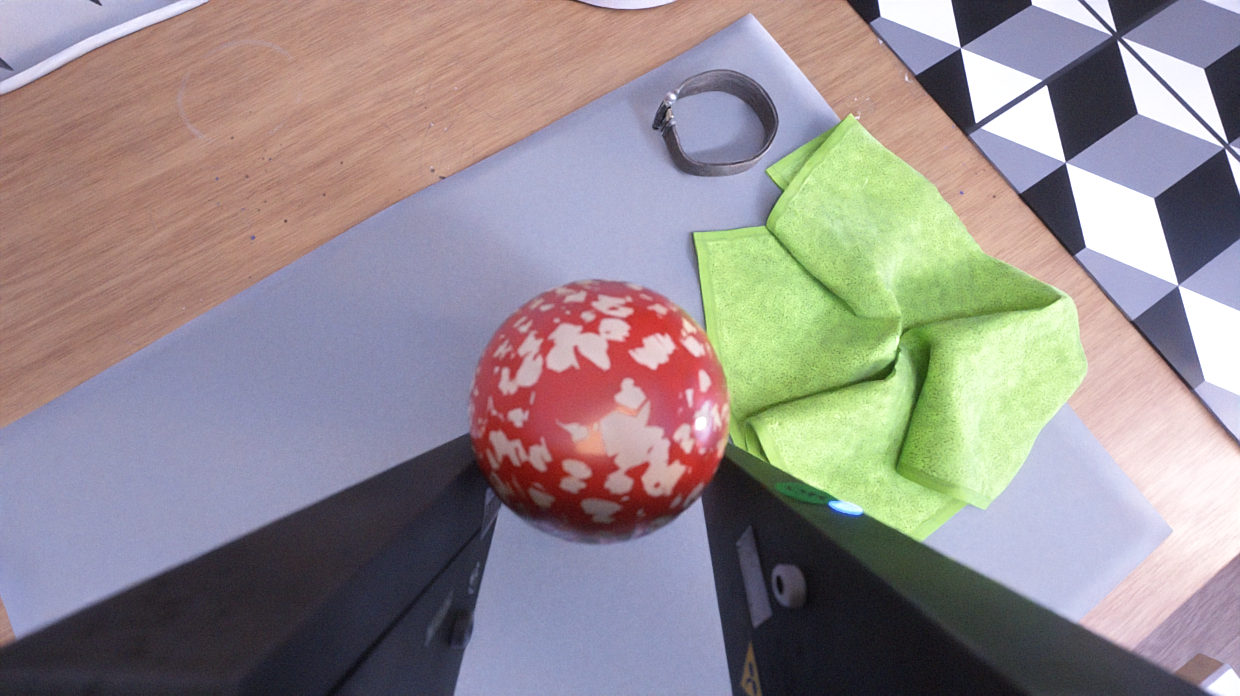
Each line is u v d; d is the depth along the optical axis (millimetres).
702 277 215
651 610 188
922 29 251
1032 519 199
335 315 211
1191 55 251
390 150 231
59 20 239
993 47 249
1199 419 212
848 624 53
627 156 231
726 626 92
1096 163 236
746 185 229
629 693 182
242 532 191
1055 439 206
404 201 223
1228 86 247
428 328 210
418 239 219
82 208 221
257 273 216
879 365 194
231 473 196
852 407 186
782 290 213
